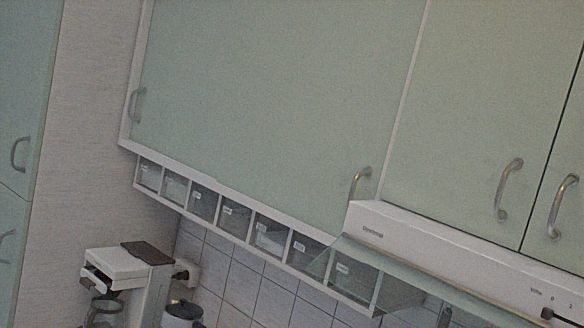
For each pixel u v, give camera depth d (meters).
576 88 0.970
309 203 1.375
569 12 0.980
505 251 1.024
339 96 1.323
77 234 1.897
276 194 1.445
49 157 1.755
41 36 1.702
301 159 1.394
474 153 1.084
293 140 1.412
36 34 1.723
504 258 0.973
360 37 1.289
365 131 1.275
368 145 1.269
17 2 1.811
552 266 0.996
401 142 1.186
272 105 1.459
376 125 1.257
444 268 1.009
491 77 1.065
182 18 1.734
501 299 0.943
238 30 1.574
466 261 0.983
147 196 2.051
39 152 1.731
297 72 1.407
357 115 1.290
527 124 1.021
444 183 1.122
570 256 0.971
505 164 1.045
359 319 1.646
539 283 0.905
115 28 1.787
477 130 1.081
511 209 1.037
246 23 1.555
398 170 1.189
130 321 1.918
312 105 1.375
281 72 1.442
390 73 1.237
